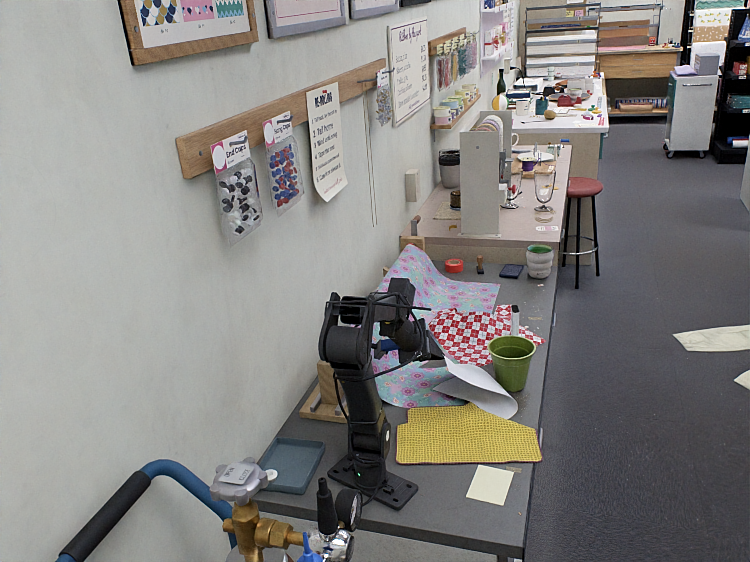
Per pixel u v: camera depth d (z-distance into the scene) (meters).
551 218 2.496
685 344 3.258
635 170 6.193
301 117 1.506
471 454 1.390
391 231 2.353
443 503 1.269
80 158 0.877
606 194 5.585
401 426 1.476
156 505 1.087
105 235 0.932
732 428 2.649
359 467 1.290
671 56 7.584
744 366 3.050
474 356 1.753
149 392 1.051
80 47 0.865
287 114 1.375
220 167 1.132
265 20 1.352
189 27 1.083
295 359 1.600
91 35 0.883
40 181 0.814
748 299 3.653
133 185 0.984
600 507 2.310
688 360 3.132
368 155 2.051
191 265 1.144
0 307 0.768
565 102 4.565
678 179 5.827
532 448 1.394
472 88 3.399
